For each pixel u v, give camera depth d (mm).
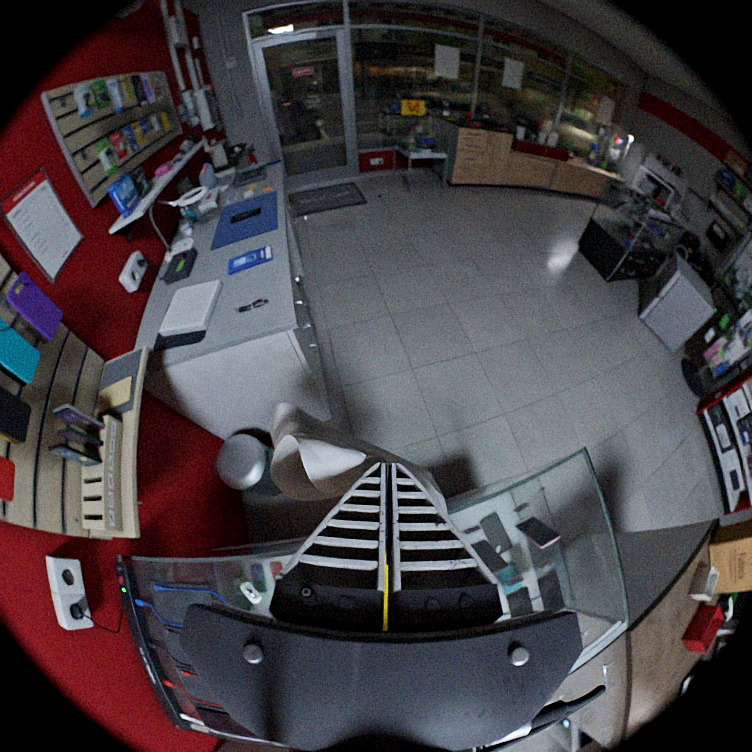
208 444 1190
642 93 1287
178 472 877
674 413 1426
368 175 3172
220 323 788
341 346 1812
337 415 1587
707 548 282
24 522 172
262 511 1327
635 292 2102
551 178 2900
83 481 362
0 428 155
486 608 62
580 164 2640
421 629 65
